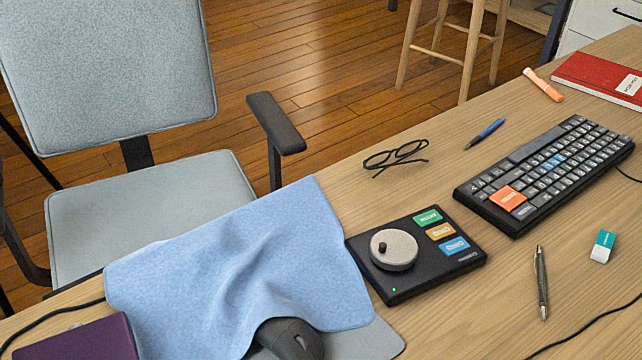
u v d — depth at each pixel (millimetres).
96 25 1105
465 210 865
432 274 738
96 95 1185
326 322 696
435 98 2450
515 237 810
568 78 1155
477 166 950
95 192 1259
